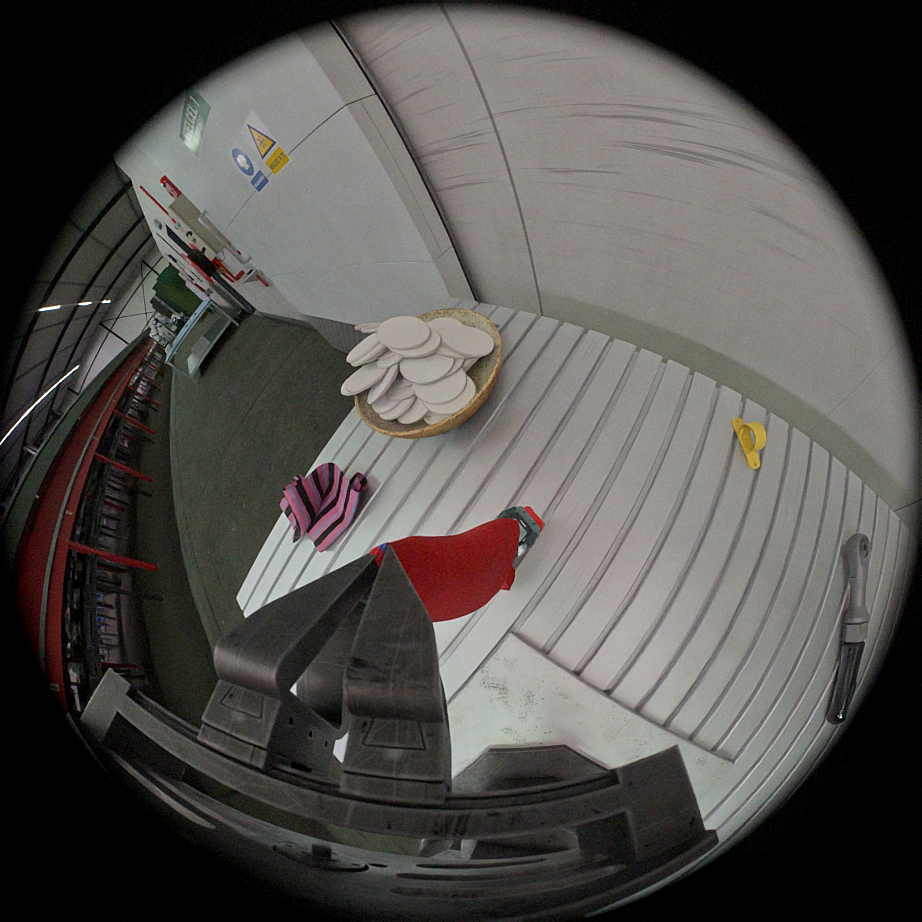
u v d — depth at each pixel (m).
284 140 0.319
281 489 1.673
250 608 0.434
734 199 0.170
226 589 1.575
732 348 0.385
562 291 0.584
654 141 0.175
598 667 0.243
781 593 0.183
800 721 0.096
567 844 0.103
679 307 0.410
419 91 0.232
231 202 0.643
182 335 3.135
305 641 0.056
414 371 0.340
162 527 2.459
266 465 1.836
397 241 0.574
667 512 0.275
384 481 0.425
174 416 3.806
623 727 0.196
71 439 1.775
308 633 0.058
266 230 0.781
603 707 0.214
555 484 0.335
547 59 0.119
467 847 0.124
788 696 0.124
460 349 0.335
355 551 0.397
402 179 0.405
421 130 0.325
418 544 0.140
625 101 0.139
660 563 0.260
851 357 0.165
